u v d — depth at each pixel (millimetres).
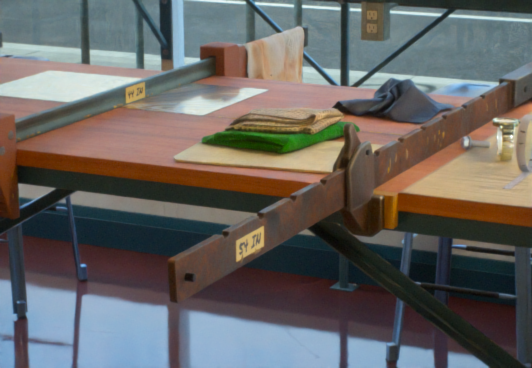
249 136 2381
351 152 2085
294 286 5185
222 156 2354
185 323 4836
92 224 5636
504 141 2302
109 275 5311
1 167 2396
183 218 5476
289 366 4476
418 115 2624
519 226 2097
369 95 2825
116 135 2515
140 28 8907
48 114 2533
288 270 5319
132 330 4777
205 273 1748
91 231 5645
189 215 5462
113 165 2355
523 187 2176
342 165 2091
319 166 2289
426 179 2222
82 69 3095
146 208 5535
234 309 4962
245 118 2465
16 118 2647
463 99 2785
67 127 2576
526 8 4423
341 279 5141
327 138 2443
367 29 4658
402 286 2230
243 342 4670
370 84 8630
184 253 1707
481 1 4477
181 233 5477
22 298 4900
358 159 2087
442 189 2167
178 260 1688
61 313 4933
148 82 2806
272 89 2885
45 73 3048
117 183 2368
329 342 4666
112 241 5614
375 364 4488
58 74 3037
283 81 2961
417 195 2145
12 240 4866
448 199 2126
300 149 2396
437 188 2173
